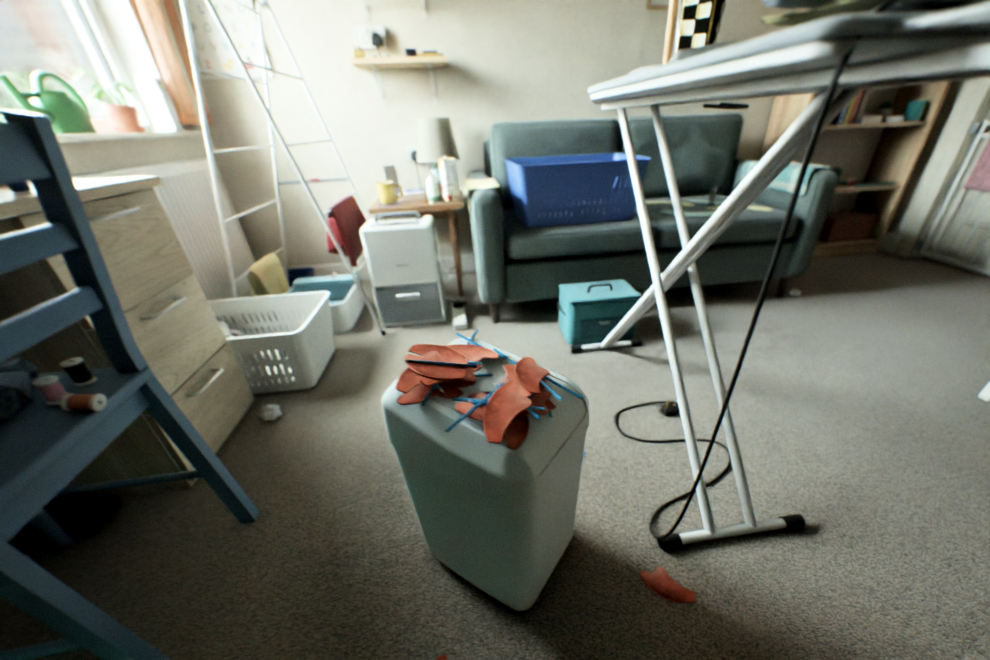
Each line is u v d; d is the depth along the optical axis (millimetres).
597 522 934
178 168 1646
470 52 1979
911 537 875
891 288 2083
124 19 1622
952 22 343
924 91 2203
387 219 1764
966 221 2245
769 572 819
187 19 1208
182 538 936
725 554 856
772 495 983
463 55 1981
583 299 1571
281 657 717
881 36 364
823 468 1052
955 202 2278
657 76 663
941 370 1422
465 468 579
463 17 1907
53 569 879
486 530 644
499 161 1984
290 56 1723
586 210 1692
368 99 2018
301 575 848
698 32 911
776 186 1903
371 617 770
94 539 942
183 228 1640
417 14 1877
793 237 1854
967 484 992
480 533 660
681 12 920
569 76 2089
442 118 1898
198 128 1953
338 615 775
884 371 1429
